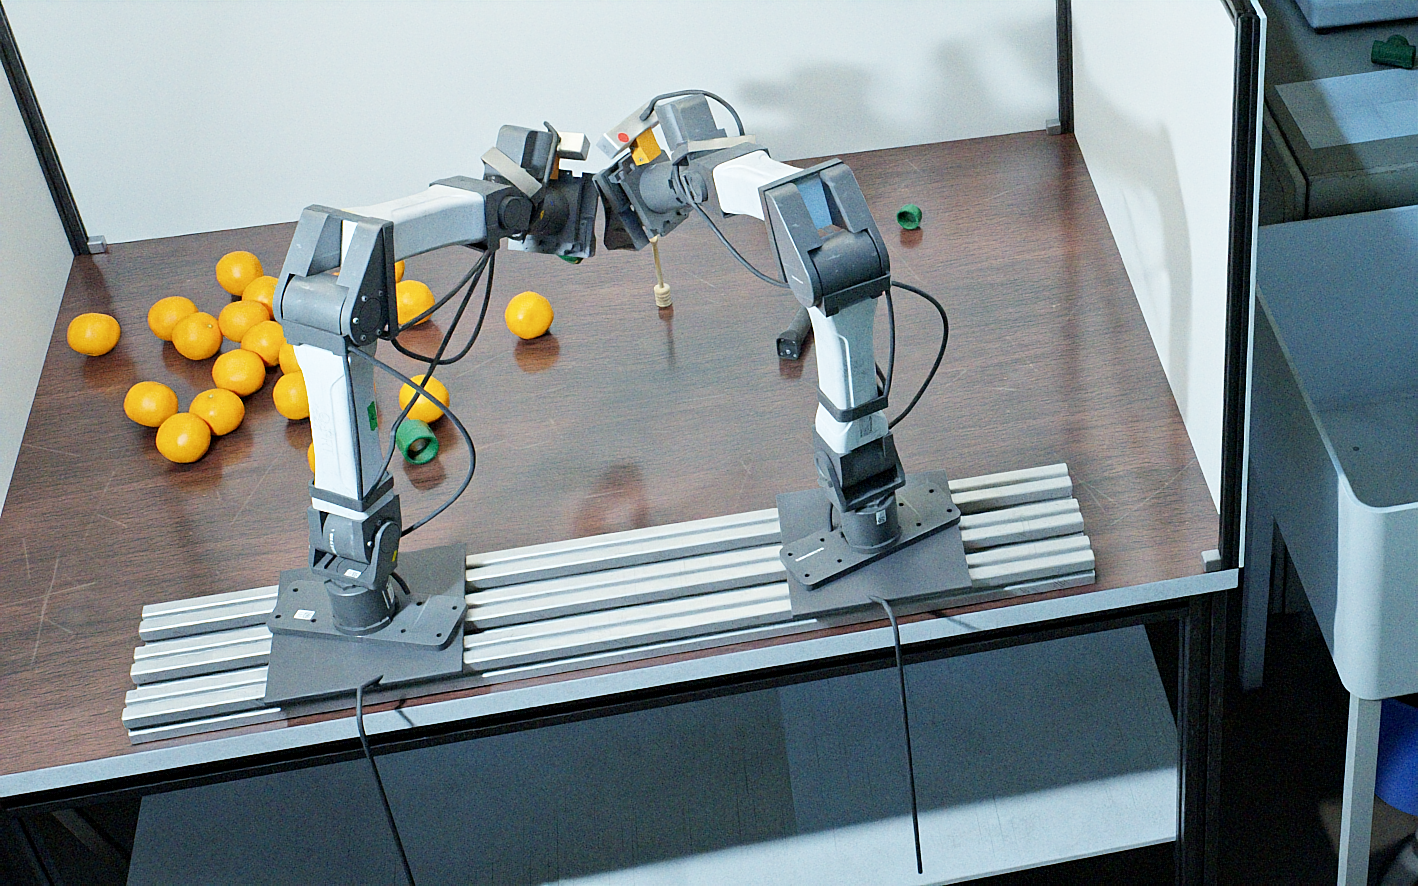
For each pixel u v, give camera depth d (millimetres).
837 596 2312
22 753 2183
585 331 2750
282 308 2088
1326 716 3242
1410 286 2901
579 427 2599
